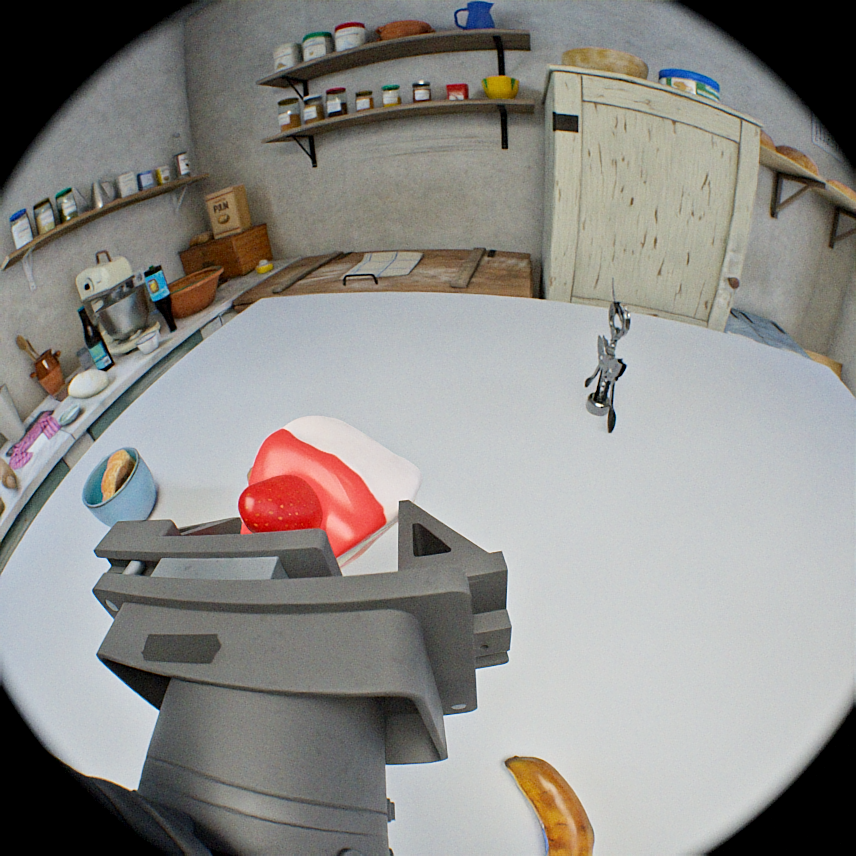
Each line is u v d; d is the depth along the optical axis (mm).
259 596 64
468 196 1267
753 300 1139
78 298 908
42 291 713
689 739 171
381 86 969
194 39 681
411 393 557
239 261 1398
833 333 995
